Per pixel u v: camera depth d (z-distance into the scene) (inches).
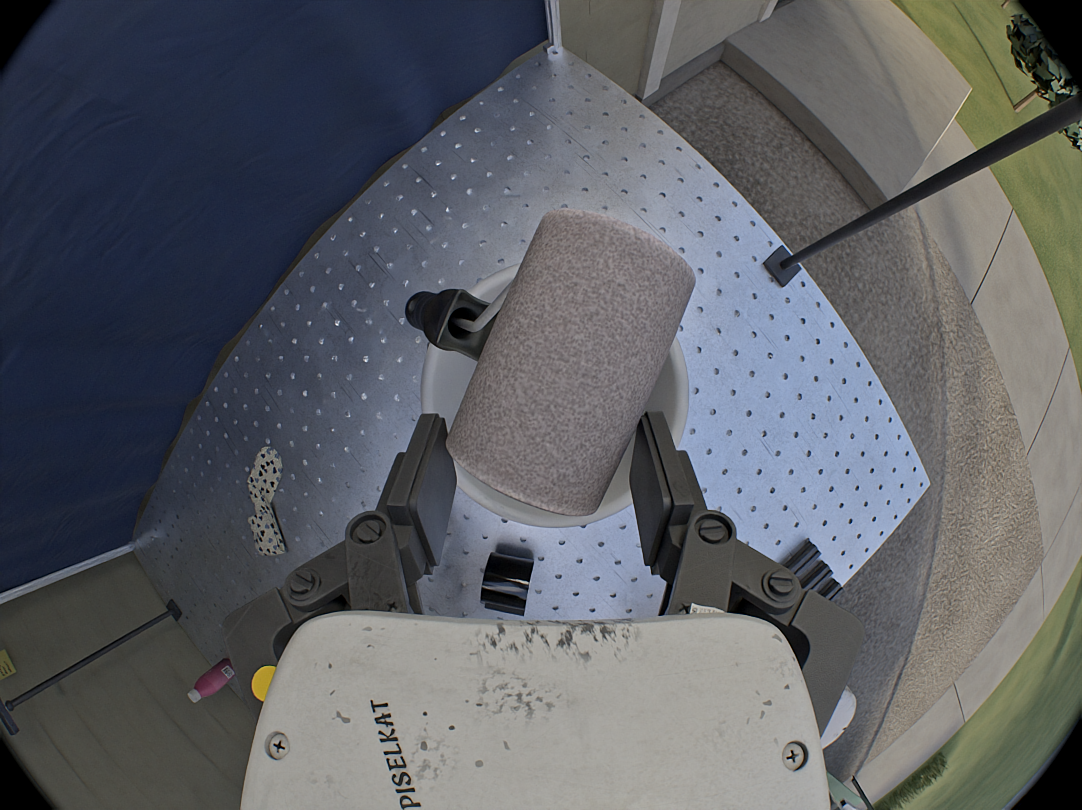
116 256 14.63
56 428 16.85
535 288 4.21
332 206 28.01
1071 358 47.39
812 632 2.74
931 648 57.81
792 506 27.08
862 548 26.56
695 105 57.68
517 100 27.38
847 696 15.15
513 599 25.74
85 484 22.52
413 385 29.25
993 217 50.02
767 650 2.24
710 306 26.91
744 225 26.22
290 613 3.15
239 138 16.36
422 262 28.66
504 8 20.68
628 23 35.29
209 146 15.15
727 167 58.08
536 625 2.61
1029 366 51.07
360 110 21.63
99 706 20.85
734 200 26.16
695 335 27.15
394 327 29.14
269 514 30.78
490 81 26.99
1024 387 51.71
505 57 25.84
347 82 18.64
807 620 2.85
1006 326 51.83
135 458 28.31
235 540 32.09
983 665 55.21
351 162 25.63
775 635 2.34
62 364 15.00
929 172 52.23
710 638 2.39
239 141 16.54
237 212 21.04
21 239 7.83
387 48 18.27
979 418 54.49
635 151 26.64
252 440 31.08
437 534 4.53
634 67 46.05
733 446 27.32
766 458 27.12
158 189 14.40
